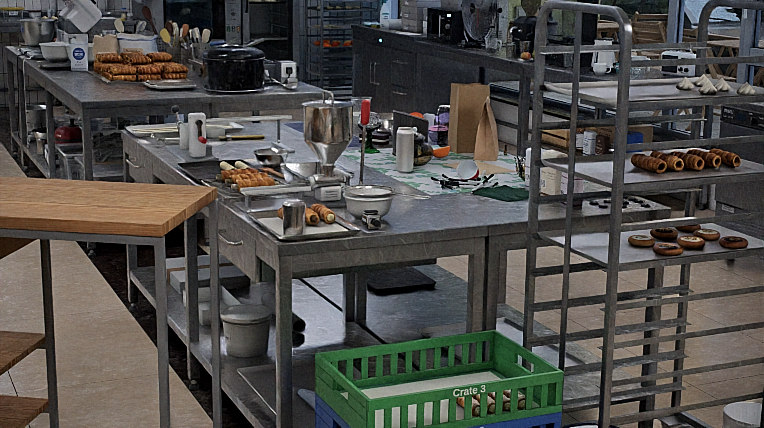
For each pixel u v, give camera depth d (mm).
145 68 7246
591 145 8057
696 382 4892
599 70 7852
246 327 4482
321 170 4479
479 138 4898
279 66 7259
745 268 6572
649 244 3681
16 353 3727
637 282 6280
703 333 3608
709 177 3506
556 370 3457
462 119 5035
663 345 5326
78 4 8438
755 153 6330
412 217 3929
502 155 5027
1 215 3301
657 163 3587
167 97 6607
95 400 4620
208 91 6871
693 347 5305
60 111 11767
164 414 3347
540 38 3651
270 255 3674
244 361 4480
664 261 3492
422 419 3291
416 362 4495
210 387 4767
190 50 7927
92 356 5092
